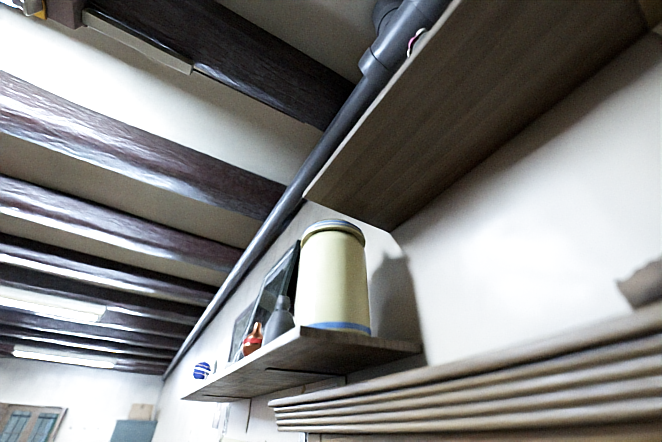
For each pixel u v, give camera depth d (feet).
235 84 2.574
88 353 11.713
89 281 6.848
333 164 1.325
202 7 2.154
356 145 1.241
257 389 2.240
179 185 3.575
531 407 0.562
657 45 0.832
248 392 2.433
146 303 7.414
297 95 2.672
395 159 1.310
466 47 0.918
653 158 0.760
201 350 7.223
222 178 3.663
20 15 2.445
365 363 1.385
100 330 9.464
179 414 6.989
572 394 0.510
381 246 1.827
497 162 1.259
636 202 0.764
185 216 4.937
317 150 2.968
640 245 0.725
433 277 1.355
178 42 2.236
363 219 1.669
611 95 0.916
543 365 0.556
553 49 0.919
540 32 0.876
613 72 0.932
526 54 0.934
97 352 11.901
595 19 0.840
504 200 1.162
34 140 2.906
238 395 2.667
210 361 5.586
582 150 0.947
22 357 12.871
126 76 2.995
